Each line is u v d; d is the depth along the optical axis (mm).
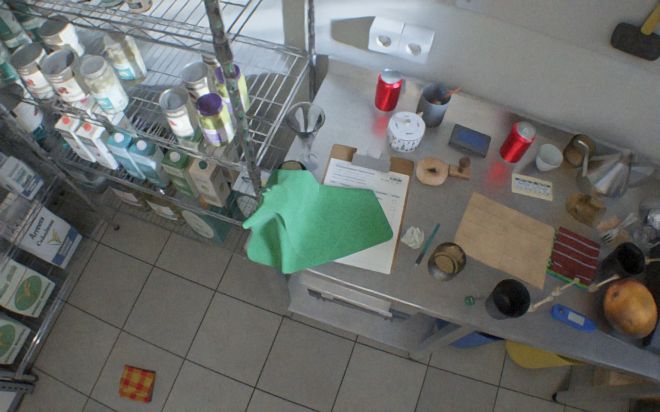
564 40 881
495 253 1006
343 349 1760
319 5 1074
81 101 1365
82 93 1117
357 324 1614
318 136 1155
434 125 1168
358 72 1220
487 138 1145
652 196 1071
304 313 1631
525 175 1113
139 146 1280
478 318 937
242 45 1224
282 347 1759
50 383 1644
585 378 1693
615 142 1096
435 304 952
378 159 1108
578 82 982
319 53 1232
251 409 1639
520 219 1048
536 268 988
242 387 1679
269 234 991
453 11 951
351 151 1131
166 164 1266
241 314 1819
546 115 1119
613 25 799
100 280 1868
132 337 1756
